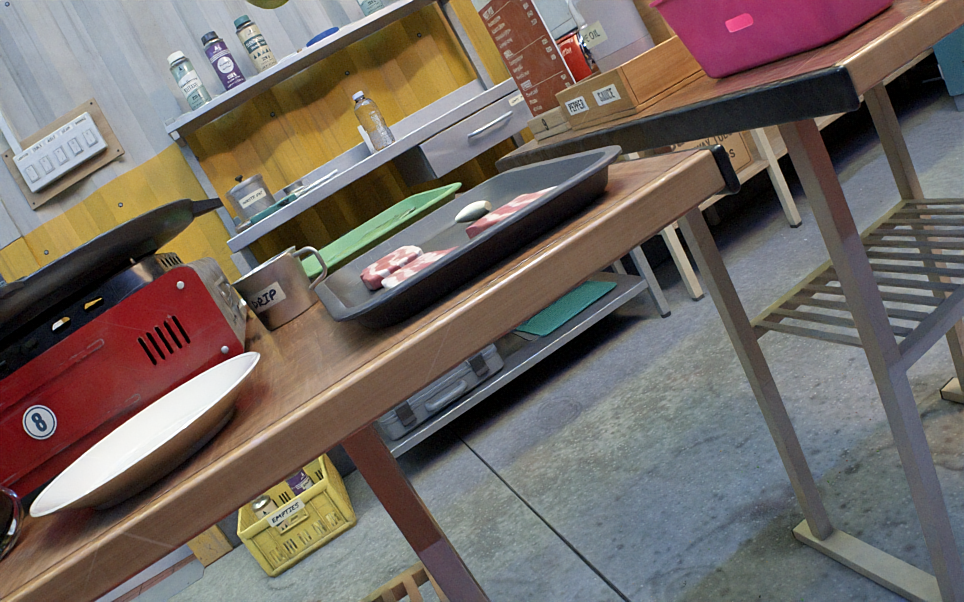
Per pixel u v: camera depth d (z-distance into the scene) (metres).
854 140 2.711
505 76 2.409
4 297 0.404
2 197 1.944
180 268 0.464
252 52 1.986
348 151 2.233
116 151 2.027
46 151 1.930
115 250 0.472
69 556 0.294
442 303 0.360
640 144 0.636
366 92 2.256
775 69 0.491
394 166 2.308
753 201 2.702
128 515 0.305
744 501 1.218
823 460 1.195
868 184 2.220
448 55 2.339
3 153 1.920
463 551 1.556
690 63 0.671
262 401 0.374
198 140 2.112
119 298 0.479
